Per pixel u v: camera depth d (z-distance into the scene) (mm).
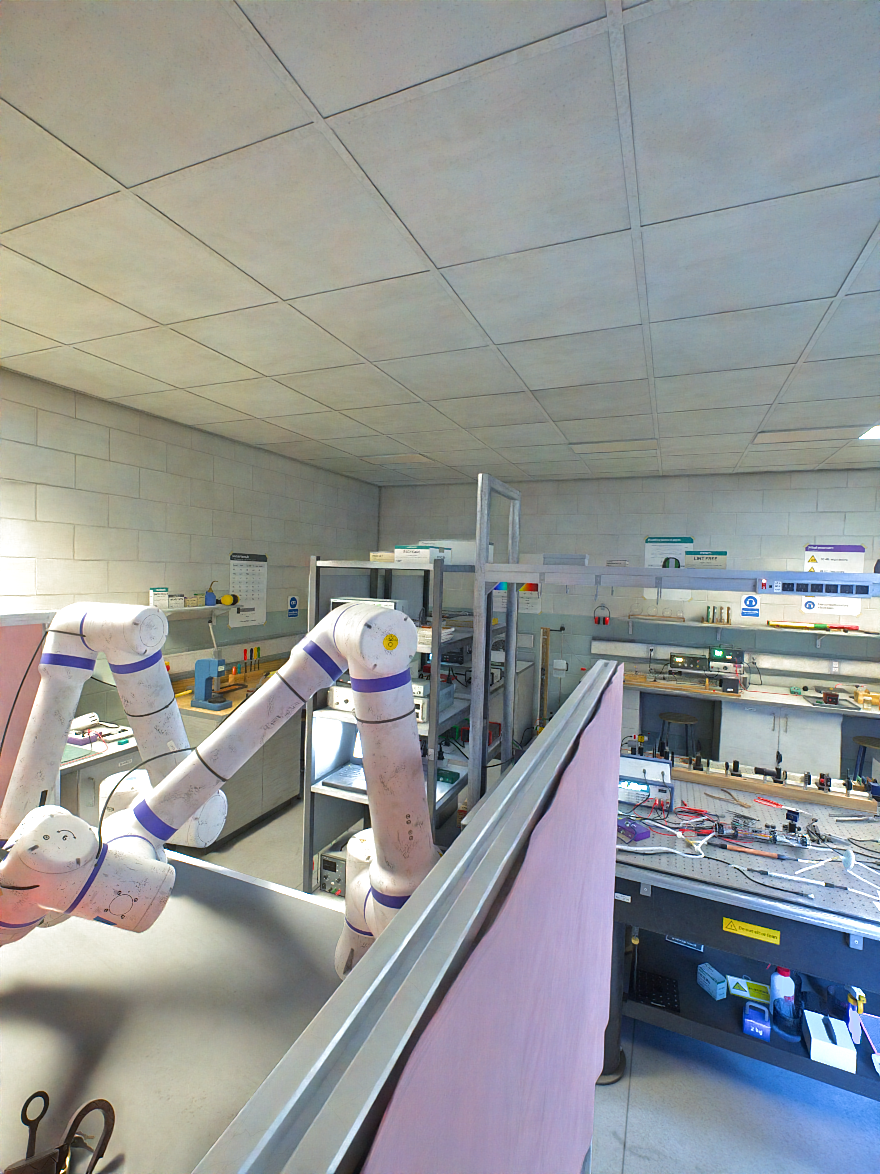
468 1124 264
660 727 5131
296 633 5023
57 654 1275
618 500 5273
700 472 4899
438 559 2032
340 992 236
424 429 3698
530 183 1329
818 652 4653
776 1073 2012
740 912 1642
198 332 2254
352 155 1258
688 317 1986
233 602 4041
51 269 1798
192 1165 839
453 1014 242
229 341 2335
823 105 1089
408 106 1120
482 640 2296
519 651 5695
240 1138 175
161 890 853
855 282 1724
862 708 4031
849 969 1537
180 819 982
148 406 3363
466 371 2595
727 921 1656
